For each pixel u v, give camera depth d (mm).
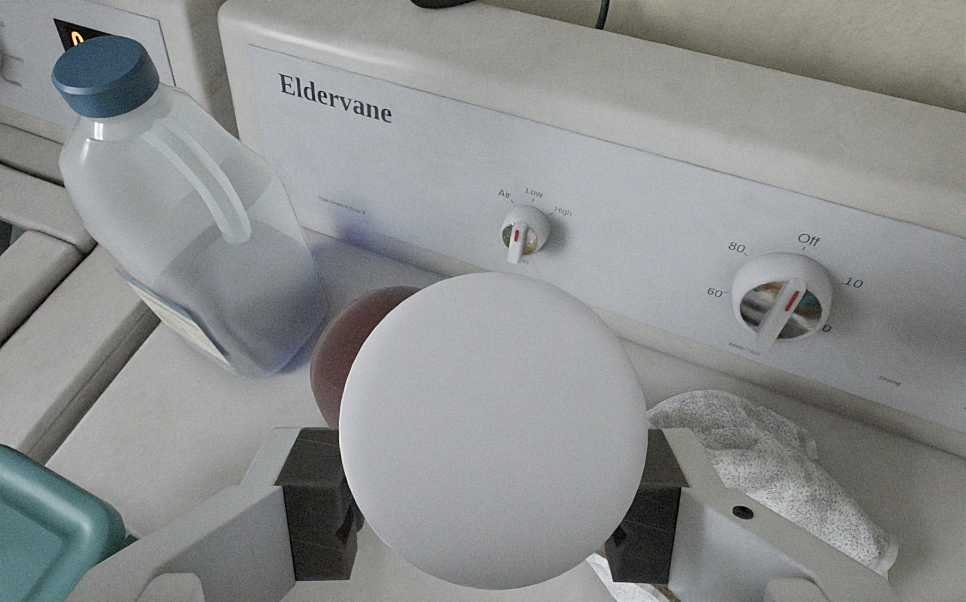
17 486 337
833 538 368
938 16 402
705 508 80
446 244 493
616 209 411
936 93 440
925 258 350
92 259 538
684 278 423
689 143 366
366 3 444
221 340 402
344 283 517
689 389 456
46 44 538
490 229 466
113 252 353
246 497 82
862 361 407
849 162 346
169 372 476
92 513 325
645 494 85
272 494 84
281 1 449
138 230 334
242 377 471
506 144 415
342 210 517
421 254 515
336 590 388
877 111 367
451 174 449
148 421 454
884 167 343
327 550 90
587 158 397
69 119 591
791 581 67
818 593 65
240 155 368
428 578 391
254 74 465
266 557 85
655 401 451
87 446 445
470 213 464
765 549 73
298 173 511
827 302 366
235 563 80
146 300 415
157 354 485
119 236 335
